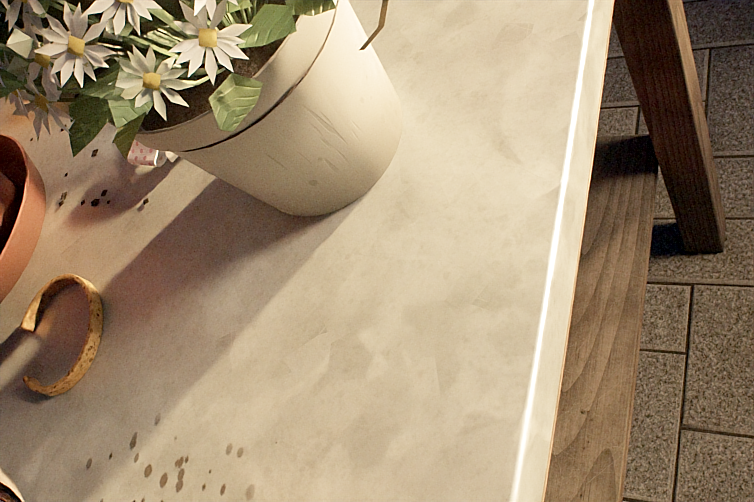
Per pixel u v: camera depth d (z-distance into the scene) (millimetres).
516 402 259
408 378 283
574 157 294
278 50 246
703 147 871
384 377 288
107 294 388
